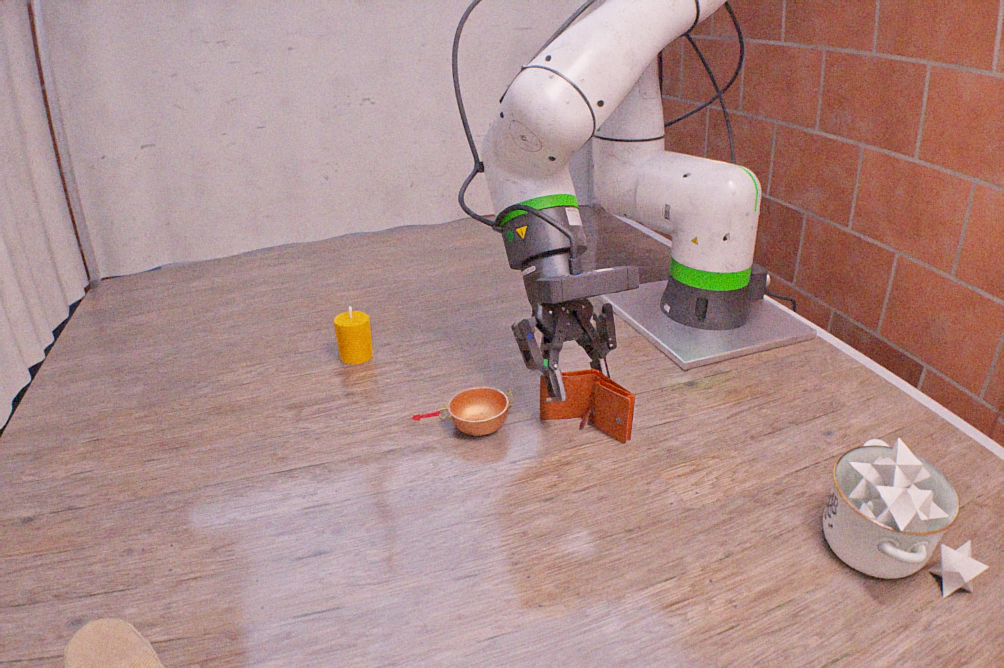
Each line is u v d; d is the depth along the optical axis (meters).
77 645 0.475
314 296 1.173
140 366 0.954
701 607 0.515
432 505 0.657
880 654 0.441
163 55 1.182
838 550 0.536
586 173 1.618
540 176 0.716
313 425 0.796
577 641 0.495
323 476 0.705
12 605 0.512
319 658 0.486
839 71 1.271
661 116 0.973
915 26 1.032
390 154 1.452
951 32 0.955
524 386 0.862
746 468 0.680
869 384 0.817
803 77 1.389
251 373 0.921
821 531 0.580
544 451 0.732
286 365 0.940
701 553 0.573
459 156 1.501
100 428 0.796
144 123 1.239
